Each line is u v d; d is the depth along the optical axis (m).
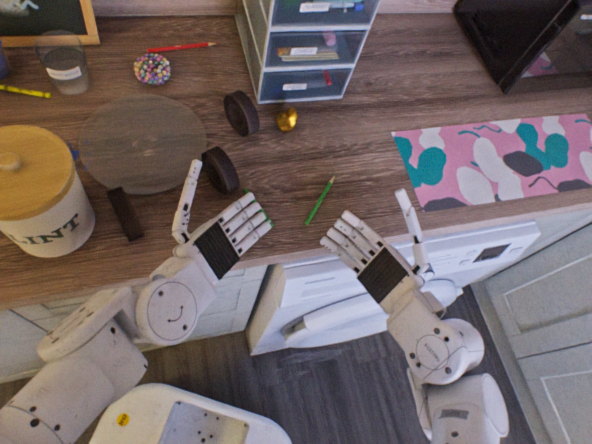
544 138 0.987
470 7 1.060
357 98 0.934
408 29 1.070
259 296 1.117
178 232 0.607
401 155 0.885
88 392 0.441
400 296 0.643
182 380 1.452
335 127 0.887
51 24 0.819
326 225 0.781
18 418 0.392
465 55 1.067
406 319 0.588
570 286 1.294
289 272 0.800
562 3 0.828
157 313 0.502
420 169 0.878
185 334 0.526
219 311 1.097
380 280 0.666
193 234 0.634
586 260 1.230
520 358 1.542
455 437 0.500
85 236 0.678
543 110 1.030
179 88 0.856
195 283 0.552
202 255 0.623
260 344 1.305
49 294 0.642
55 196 0.539
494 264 1.024
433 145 0.914
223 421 1.225
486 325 1.753
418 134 0.920
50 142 0.571
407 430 1.516
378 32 1.044
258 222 0.721
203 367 1.483
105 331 0.471
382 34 1.043
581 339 1.275
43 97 0.789
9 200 0.527
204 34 0.934
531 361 1.480
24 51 0.826
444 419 0.536
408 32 1.065
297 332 1.052
